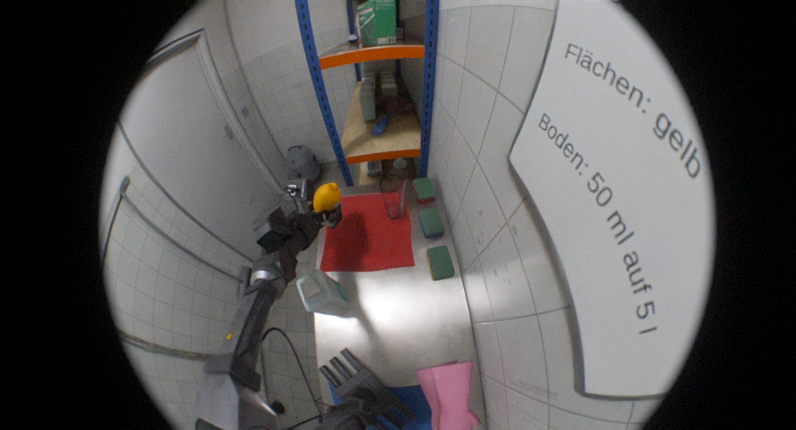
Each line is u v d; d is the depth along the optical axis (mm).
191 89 406
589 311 103
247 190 1345
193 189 689
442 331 453
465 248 483
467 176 410
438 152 623
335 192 467
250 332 125
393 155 768
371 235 601
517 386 214
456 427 291
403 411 325
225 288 878
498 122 243
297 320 1227
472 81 279
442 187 641
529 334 211
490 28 160
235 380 71
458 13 211
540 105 135
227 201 1072
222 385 57
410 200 673
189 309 497
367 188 704
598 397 53
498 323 312
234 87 825
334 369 393
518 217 241
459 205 493
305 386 952
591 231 107
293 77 1127
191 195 673
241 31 479
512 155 210
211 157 839
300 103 1381
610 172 79
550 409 119
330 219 397
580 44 51
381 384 359
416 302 496
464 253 494
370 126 860
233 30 415
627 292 65
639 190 54
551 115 125
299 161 1599
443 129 522
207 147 774
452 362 403
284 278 241
